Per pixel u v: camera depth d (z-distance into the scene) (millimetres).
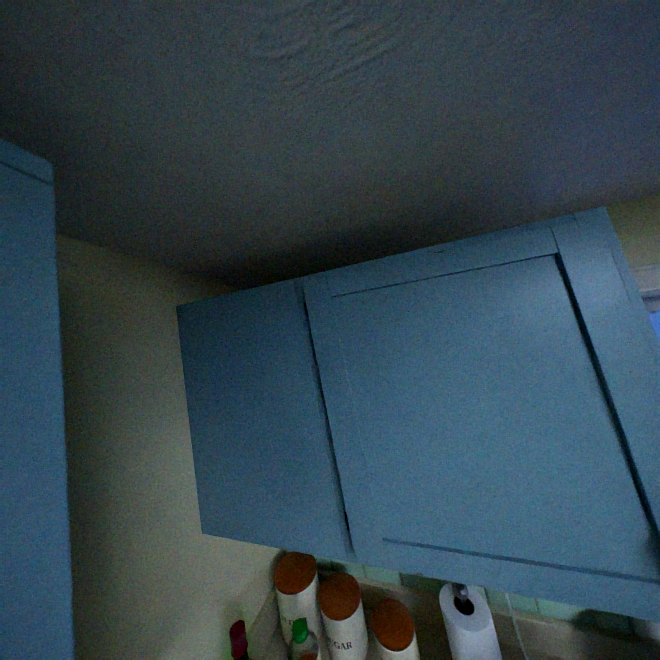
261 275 785
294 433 486
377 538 400
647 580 294
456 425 378
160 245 520
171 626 457
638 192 530
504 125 315
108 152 289
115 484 429
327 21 196
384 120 288
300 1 183
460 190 446
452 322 390
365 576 706
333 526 446
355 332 444
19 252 168
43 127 252
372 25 201
